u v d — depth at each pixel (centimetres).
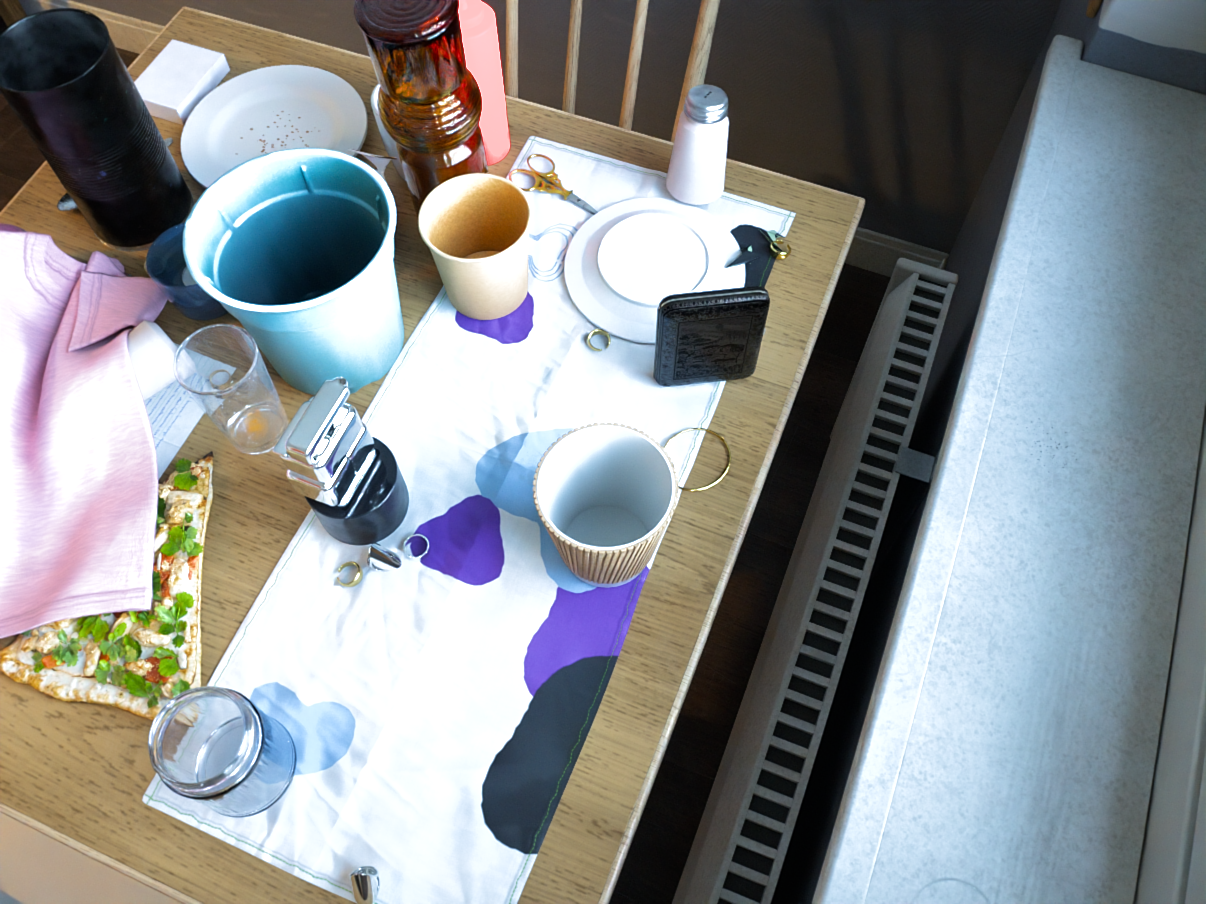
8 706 75.6
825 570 94.0
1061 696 65.8
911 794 62.9
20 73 85.2
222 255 81.4
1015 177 89.1
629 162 101.4
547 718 75.1
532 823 71.6
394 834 71.3
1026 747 64.3
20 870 96.4
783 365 89.9
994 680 66.3
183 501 81.9
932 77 148.9
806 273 94.8
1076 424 75.5
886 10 142.5
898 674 66.5
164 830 71.4
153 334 85.0
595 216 97.1
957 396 77.8
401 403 88.1
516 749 74.1
